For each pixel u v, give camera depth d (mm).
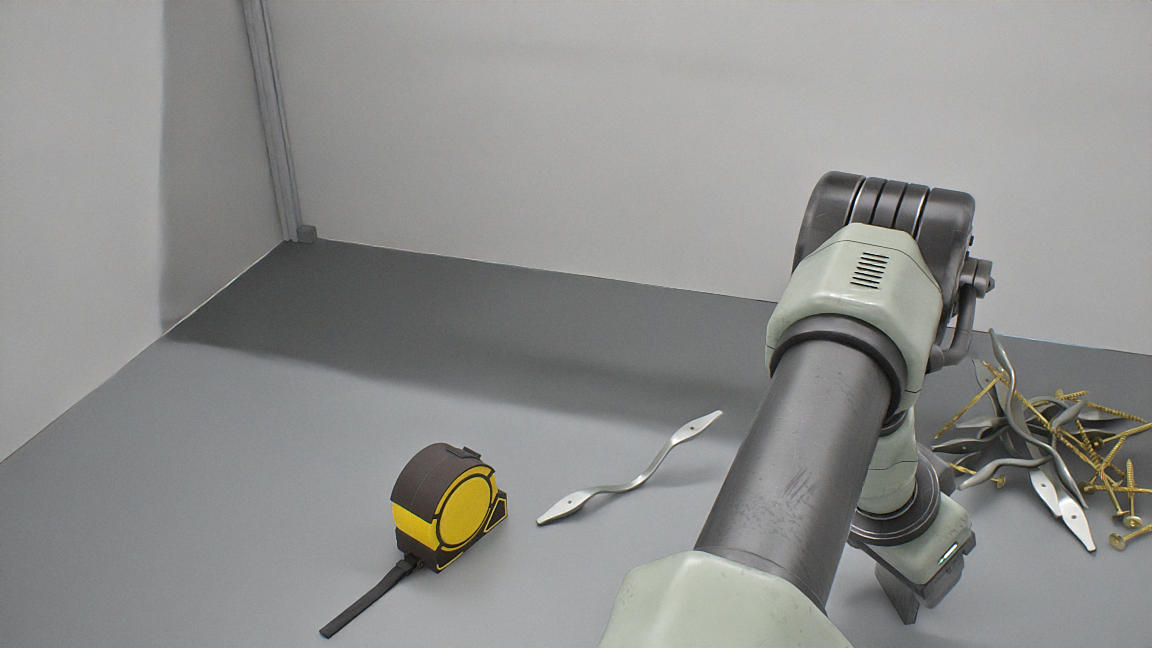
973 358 931
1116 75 890
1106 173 935
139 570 745
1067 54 893
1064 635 692
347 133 1160
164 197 1013
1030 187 962
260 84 1137
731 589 236
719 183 1055
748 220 1067
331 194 1211
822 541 267
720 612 233
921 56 930
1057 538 777
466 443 882
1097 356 1011
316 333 1047
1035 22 887
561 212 1130
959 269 362
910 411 527
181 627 696
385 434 893
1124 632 695
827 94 974
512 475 843
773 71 977
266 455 866
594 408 929
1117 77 890
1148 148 913
